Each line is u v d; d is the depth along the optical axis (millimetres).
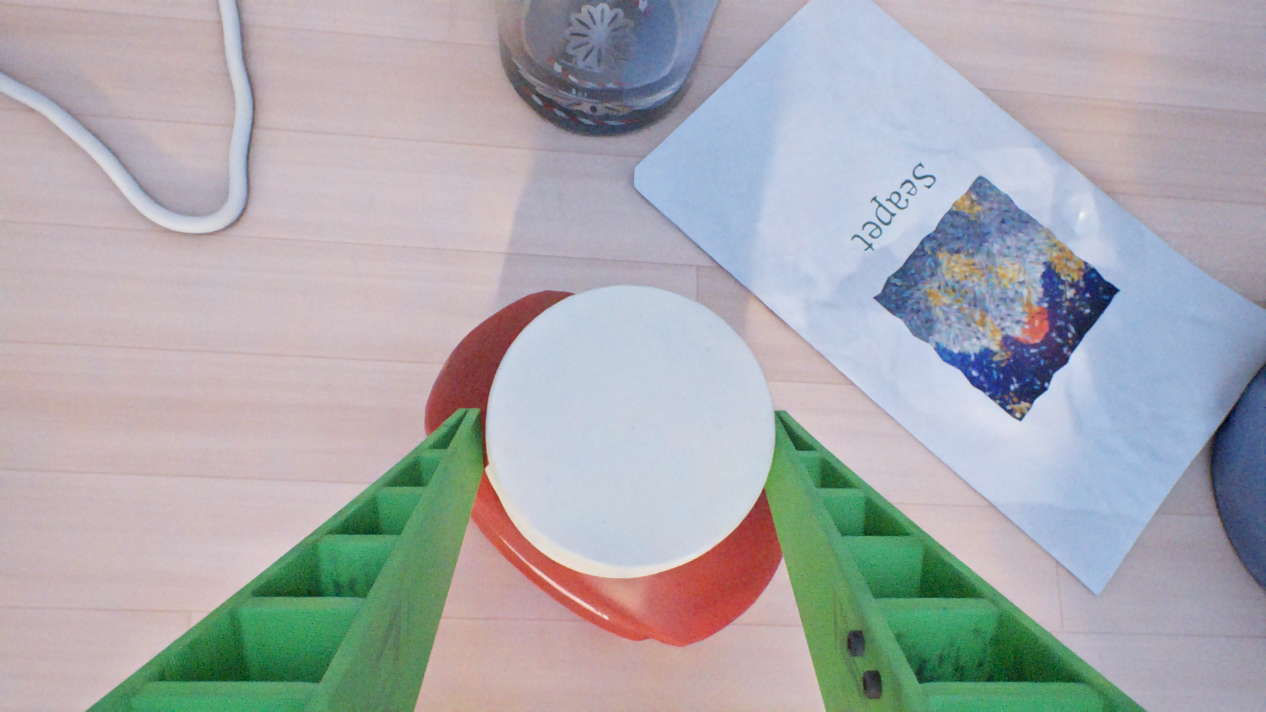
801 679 304
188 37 340
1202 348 348
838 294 341
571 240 336
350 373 314
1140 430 340
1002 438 333
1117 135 375
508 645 297
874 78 368
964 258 350
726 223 343
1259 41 396
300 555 111
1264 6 401
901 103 366
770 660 305
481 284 328
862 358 335
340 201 330
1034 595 321
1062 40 384
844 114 362
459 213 334
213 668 96
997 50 379
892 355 337
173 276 316
